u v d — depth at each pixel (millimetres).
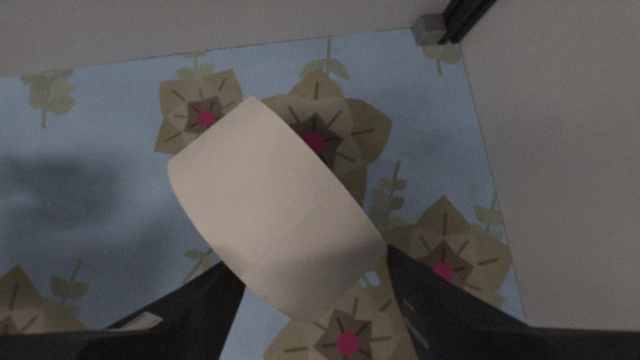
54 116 199
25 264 183
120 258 187
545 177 164
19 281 181
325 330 189
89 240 188
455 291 81
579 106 137
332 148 207
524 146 176
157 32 183
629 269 125
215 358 88
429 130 214
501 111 191
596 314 143
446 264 200
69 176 193
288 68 214
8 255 183
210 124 205
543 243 172
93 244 188
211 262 191
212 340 86
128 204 193
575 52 135
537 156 167
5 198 188
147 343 58
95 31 172
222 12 176
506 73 181
